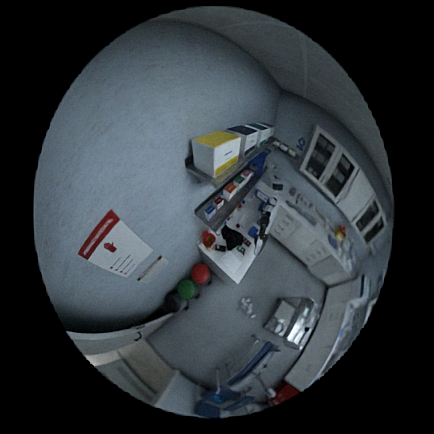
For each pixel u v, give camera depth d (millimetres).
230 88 392
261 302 1442
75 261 142
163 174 440
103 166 200
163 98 236
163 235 650
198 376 552
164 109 269
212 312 1399
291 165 1493
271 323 1072
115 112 141
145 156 325
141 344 798
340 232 949
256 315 1314
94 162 163
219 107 442
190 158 508
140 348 725
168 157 413
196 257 1442
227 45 149
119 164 252
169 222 641
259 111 748
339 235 983
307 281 1483
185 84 247
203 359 835
